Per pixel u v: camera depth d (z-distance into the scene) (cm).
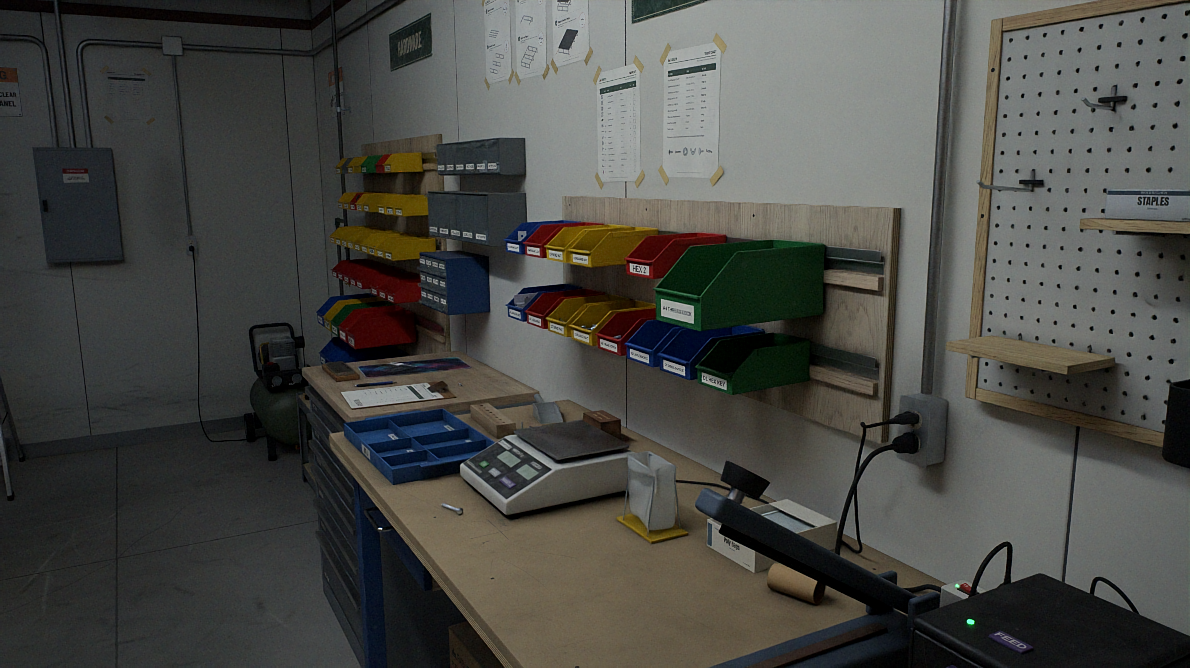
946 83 129.6
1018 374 123.7
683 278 157.6
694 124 190.8
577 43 234.3
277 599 326.3
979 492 134.5
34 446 493.9
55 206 472.6
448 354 335.7
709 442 197.6
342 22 460.2
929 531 143.9
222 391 537.7
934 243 134.0
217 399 537.1
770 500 177.6
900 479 148.4
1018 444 127.7
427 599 270.1
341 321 400.9
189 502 424.8
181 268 516.0
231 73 512.5
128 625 308.4
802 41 159.1
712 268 160.4
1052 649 91.0
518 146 269.5
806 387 164.2
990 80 122.7
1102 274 111.7
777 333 167.8
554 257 211.1
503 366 304.4
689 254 157.4
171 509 416.1
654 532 160.8
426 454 203.3
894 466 149.3
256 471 468.7
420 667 272.6
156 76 494.4
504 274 295.6
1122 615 97.8
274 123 528.0
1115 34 107.4
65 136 478.1
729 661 108.0
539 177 263.8
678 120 196.0
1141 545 113.1
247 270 533.7
